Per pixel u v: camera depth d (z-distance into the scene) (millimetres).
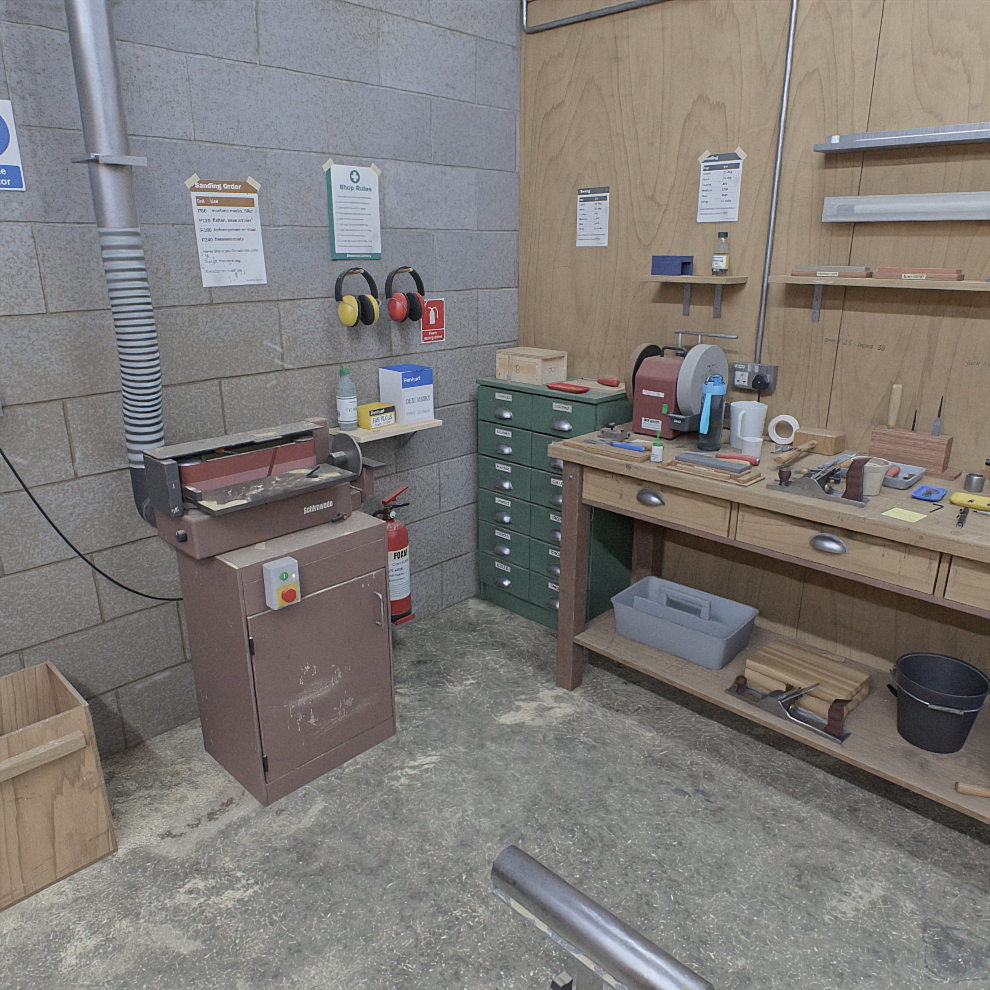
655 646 2533
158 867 1916
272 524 2067
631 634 2587
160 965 1652
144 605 2310
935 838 2010
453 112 2743
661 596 2605
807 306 2374
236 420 2396
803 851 1970
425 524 3103
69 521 2099
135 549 2252
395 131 2584
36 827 1798
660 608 2624
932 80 2007
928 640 2344
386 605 2290
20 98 1801
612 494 2376
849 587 2483
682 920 1768
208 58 2092
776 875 1895
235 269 2282
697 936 1726
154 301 2134
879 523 1768
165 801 2145
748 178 2411
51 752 1756
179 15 2013
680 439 2510
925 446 2106
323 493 2167
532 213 3049
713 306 2595
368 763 2310
